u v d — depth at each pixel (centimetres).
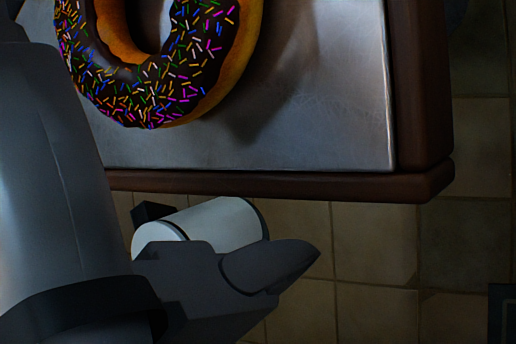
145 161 26.6
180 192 26.0
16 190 9.9
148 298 10.9
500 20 100.1
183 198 148.8
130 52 23.6
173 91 21.0
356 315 127.9
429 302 117.9
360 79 20.4
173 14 20.4
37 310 9.1
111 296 10.2
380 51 19.8
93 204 11.2
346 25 20.3
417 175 20.1
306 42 21.2
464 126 107.9
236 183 24.2
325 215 127.7
